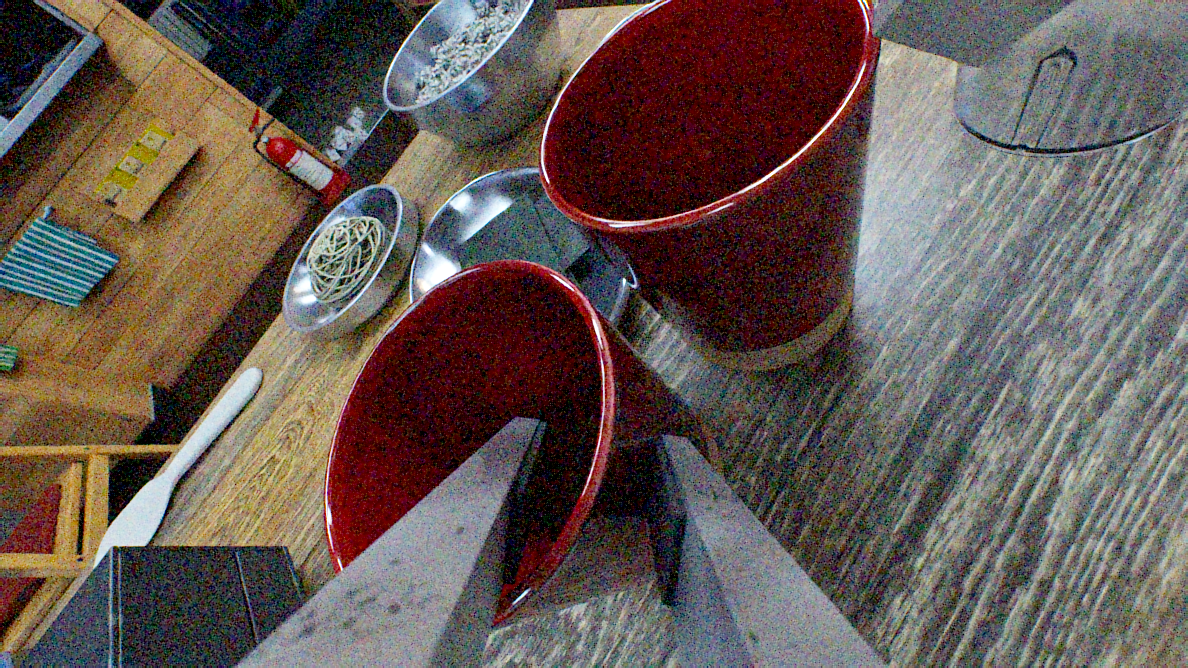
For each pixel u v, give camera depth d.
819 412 0.161
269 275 2.298
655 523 0.086
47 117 1.688
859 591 0.135
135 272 2.030
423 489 0.131
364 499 0.114
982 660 0.118
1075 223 0.148
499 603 0.075
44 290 1.809
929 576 0.129
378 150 2.292
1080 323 0.137
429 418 0.140
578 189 0.137
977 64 0.068
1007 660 0.116
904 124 0.192
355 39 3.425
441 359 0.138
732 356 0.166
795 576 0.054
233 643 0.186
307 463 0.296
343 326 0.316
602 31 0.344
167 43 1.809
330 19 4.153
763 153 0.165
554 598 0.082
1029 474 0.128
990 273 0.153
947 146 0.179
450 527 0.056
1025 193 0.158
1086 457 0.124
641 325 0.214
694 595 0.061
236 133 2.073
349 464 0.116
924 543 0.133
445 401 0.144
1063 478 0.125
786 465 0.159
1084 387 0.130
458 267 0.301
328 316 0.350
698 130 0.162
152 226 2.007
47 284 1.802
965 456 0.137
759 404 0.172
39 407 1.735
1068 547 0.119
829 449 0.155
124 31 1.730
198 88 1.930
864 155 0.100
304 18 4.801
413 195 0.382
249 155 2.138
